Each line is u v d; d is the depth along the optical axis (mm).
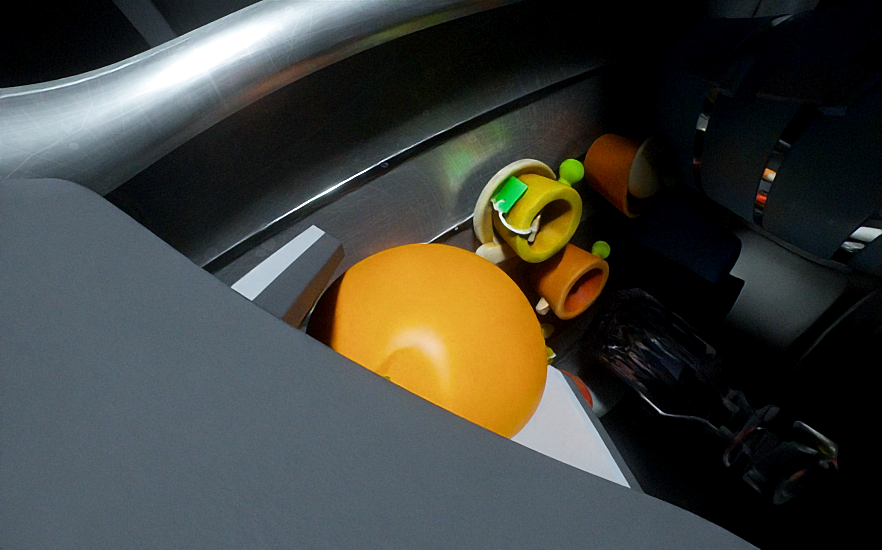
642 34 254
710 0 271
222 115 133
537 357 80
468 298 75
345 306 76
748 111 221
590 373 554
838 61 195
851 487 497
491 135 241
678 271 461
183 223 173
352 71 177
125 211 152
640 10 240
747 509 497
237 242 195
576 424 76
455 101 215
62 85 118
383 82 188
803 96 195
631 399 645
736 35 235
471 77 211
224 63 118
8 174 102
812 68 195
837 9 214
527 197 236
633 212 285
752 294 742
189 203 170
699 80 242
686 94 254
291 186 195
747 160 231
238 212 187
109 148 110
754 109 218
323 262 71
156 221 164
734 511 499
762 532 479
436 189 243
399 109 202
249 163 176
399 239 249
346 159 203
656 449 572
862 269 220
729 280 420
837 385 525
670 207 355
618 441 602
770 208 235
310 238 78
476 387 69
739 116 226
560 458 74
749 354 659
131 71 110
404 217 242
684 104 258
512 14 198
